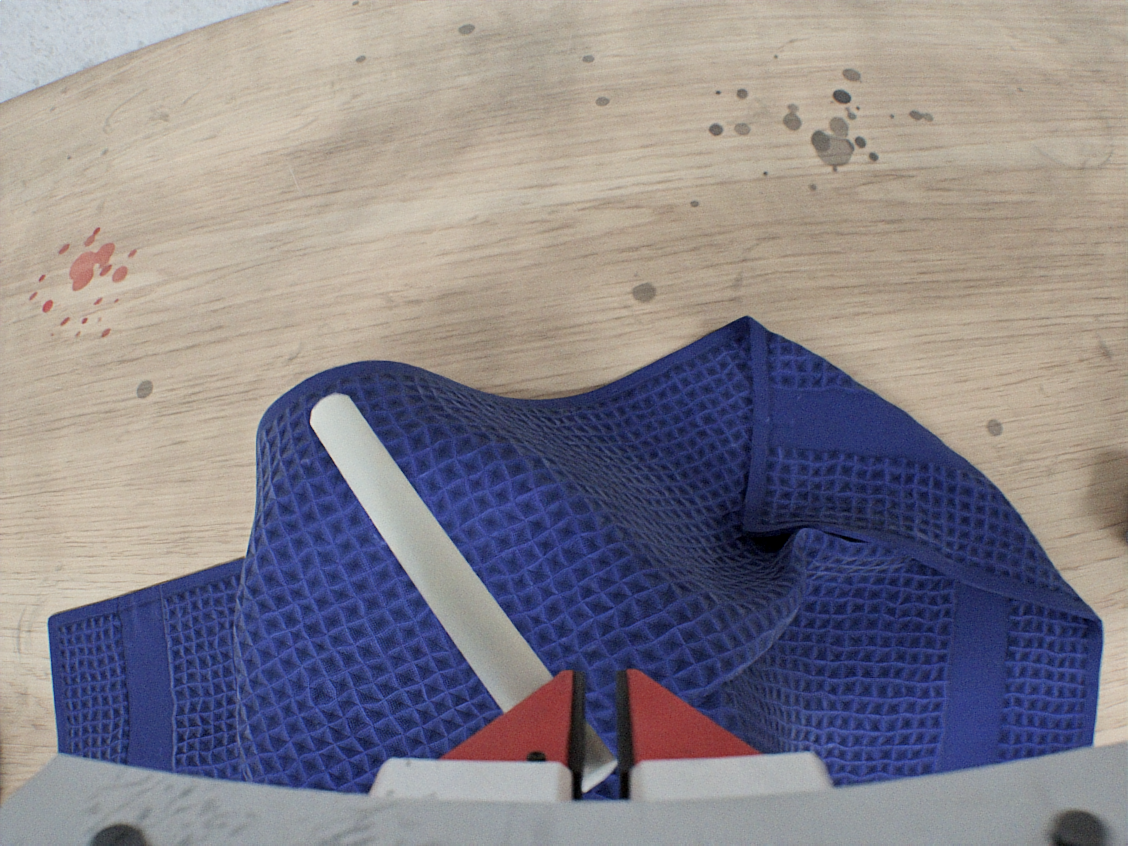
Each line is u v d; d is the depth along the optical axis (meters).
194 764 0.305
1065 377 0.331
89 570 0.355
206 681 0.326
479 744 0.102
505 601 0.248
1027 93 0.397
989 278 0.355
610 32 0.444
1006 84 0.401
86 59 0.511
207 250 0.418
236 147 0.447
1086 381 0.329
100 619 0.342
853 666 0.297
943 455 0.313
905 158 0.386
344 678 0.242
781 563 0.283
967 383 0.337
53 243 0.443
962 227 0.367
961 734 0.280
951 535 0.299
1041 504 0.312
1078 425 0.322
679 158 0.401
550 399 0.341
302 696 0.239
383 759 0.234
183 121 0.465
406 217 0.407
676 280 0.373
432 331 0.379
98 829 0.064
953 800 0.066
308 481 0.246
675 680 0.221
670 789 0.084
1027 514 0.311
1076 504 0.309
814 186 0.385
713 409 0.345
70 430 0.387
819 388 0.332
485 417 0.278
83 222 0.445
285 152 0.438
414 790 0.085
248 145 0.446
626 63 0.432
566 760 0.100
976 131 0.389
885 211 0.375
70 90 0.506
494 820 0.070
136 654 0.334
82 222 0.445
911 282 0.359
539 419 0.321
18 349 0.415
